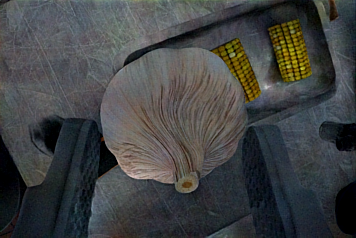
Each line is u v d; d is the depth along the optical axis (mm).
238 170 481
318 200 91
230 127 111
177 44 425
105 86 416
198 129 104
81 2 390
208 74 105
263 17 447
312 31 457
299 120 491
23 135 400
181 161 100
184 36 412
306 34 466
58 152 94
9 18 371
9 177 1199
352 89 507
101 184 436
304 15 455
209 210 481
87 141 100
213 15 394
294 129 492
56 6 383
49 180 85
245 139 126
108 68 413
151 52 108
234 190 485
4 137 394
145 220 459
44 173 414
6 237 1265
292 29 412
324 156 514
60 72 399
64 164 90
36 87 394
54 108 405
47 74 395
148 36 380
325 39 438
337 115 507
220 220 488
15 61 382
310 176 514
